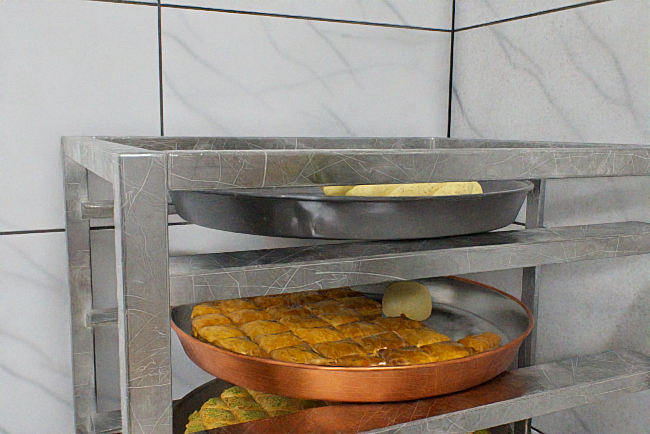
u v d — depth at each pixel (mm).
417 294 774
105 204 772
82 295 820
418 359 570
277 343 607
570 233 598
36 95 821
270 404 805
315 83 985
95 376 841
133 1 858
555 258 568
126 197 373
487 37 1003
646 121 759
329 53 989
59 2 818
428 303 781
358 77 1015
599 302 834
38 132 828
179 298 425
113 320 785
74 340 823
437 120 1091
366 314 743
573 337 877
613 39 795
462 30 1060
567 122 867
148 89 880
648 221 764
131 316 383
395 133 1058
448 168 469
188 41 894
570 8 855
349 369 531
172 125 900
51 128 834
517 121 953
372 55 1021
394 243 536
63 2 820
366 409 544
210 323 665
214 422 760
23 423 867
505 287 995
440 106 1090
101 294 888
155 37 875
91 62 844
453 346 597
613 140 802
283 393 562
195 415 769
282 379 554
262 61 944
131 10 857
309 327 664
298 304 743
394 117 1054
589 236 583
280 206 538
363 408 546
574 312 873
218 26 909
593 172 532
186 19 889
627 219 790
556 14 875
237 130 941
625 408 806
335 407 547
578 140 852
